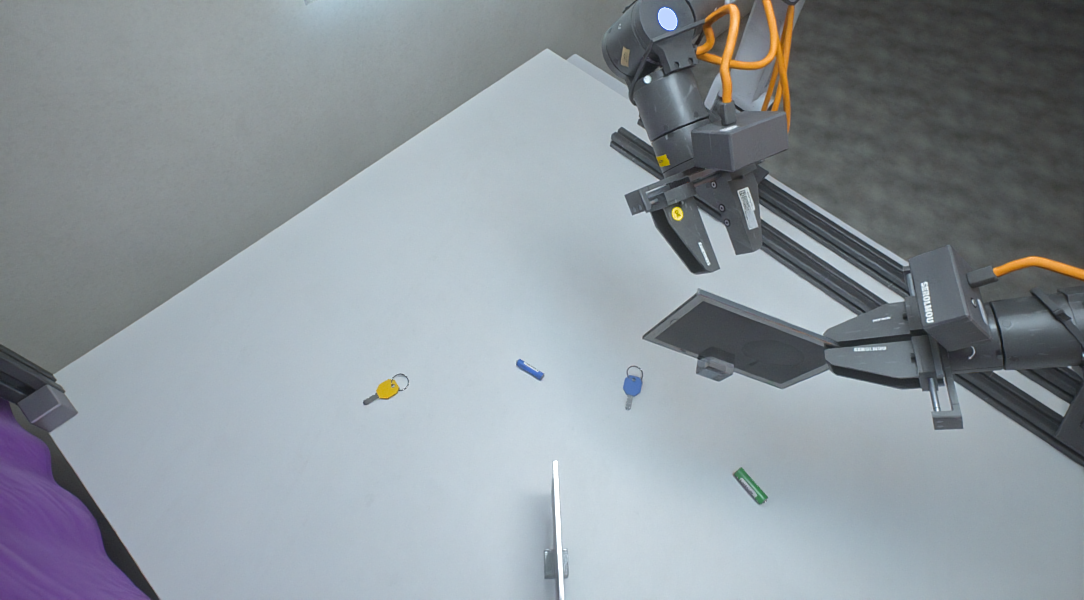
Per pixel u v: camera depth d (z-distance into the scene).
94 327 1.008
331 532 0.755
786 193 1.026
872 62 2.401
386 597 0.719
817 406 0.860
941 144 2.172
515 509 0.775
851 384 0.879
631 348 0.900
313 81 1.029
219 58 0.888
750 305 0.944
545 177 1.069
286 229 0.995
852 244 0.974
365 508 0.771
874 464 0.818
